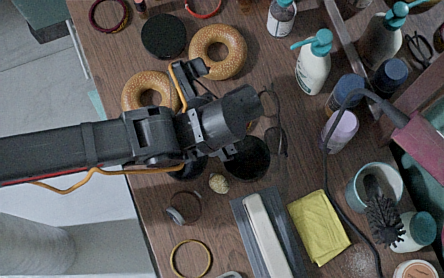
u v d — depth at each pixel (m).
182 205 1.148
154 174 1.159
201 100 0.977
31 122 1.939
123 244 1.850
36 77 1.967
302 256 1.129
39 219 1.865
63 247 1.706
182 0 1.224
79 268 1.838
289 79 1.193
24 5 1.733
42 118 1.941
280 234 1.134
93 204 1.873
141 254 1.845
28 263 1.451
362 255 1.129
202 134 0.864
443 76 0.762
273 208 1.142
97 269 1.837
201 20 1.216
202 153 0.902
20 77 1.967
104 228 1.860
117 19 1.217
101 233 1.857
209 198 1.150
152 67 1.198
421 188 1.127
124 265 1.839
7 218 1.332
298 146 1.168
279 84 1.191
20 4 1.720
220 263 1.127
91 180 1.887
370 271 1.124
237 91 0.943
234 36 1.172
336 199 1.148
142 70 1.197
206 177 1.157
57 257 1.660
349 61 1.102
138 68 1.198
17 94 1.956
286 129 1.174
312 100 1.184
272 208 1.142
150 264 1.839
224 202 1.148
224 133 0.865
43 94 1.956
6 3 2.014
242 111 0.939
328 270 1.124
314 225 1.130
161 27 1.183
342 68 1.196
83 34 1.212
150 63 1.200
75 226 1.861
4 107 1.949
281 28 1.146
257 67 1.197
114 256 1.844
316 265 1.126
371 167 1.091
